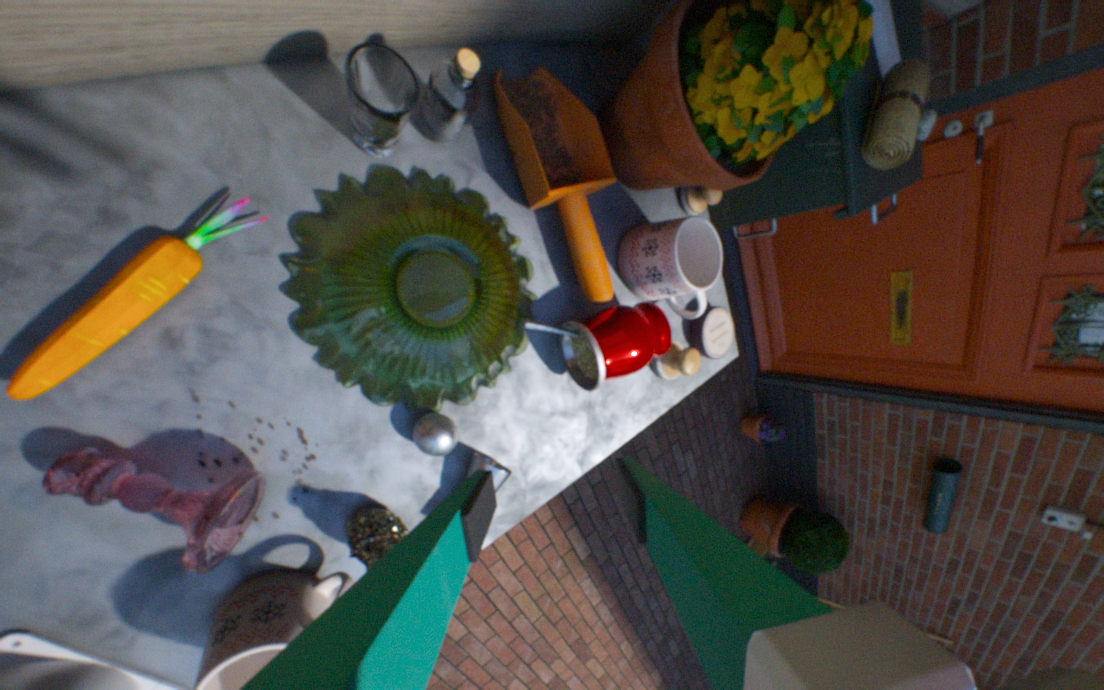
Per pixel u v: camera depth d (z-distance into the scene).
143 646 0.241
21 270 0.177
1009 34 0.811
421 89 0.289
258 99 0.227
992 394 1.354
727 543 0.055
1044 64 0.800
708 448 2.087
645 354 0.408
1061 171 0.915
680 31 0.292
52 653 0.206
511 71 0.330
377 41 0.252
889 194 0.611
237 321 0.248
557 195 0.333
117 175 0.194
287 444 0.284
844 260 1.553
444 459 0.373
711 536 0.058
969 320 1.299
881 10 0.476
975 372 1.352
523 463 0.432
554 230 0.397
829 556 1.979
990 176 1.037
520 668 1.568
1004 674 1.837
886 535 2.040
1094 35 0.712
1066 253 0.988
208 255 0.230
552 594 1.599
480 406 0.387
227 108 0.219
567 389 0.450
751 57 0.254
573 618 1.707
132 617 0.235
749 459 2.404
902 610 2.224
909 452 1.685
